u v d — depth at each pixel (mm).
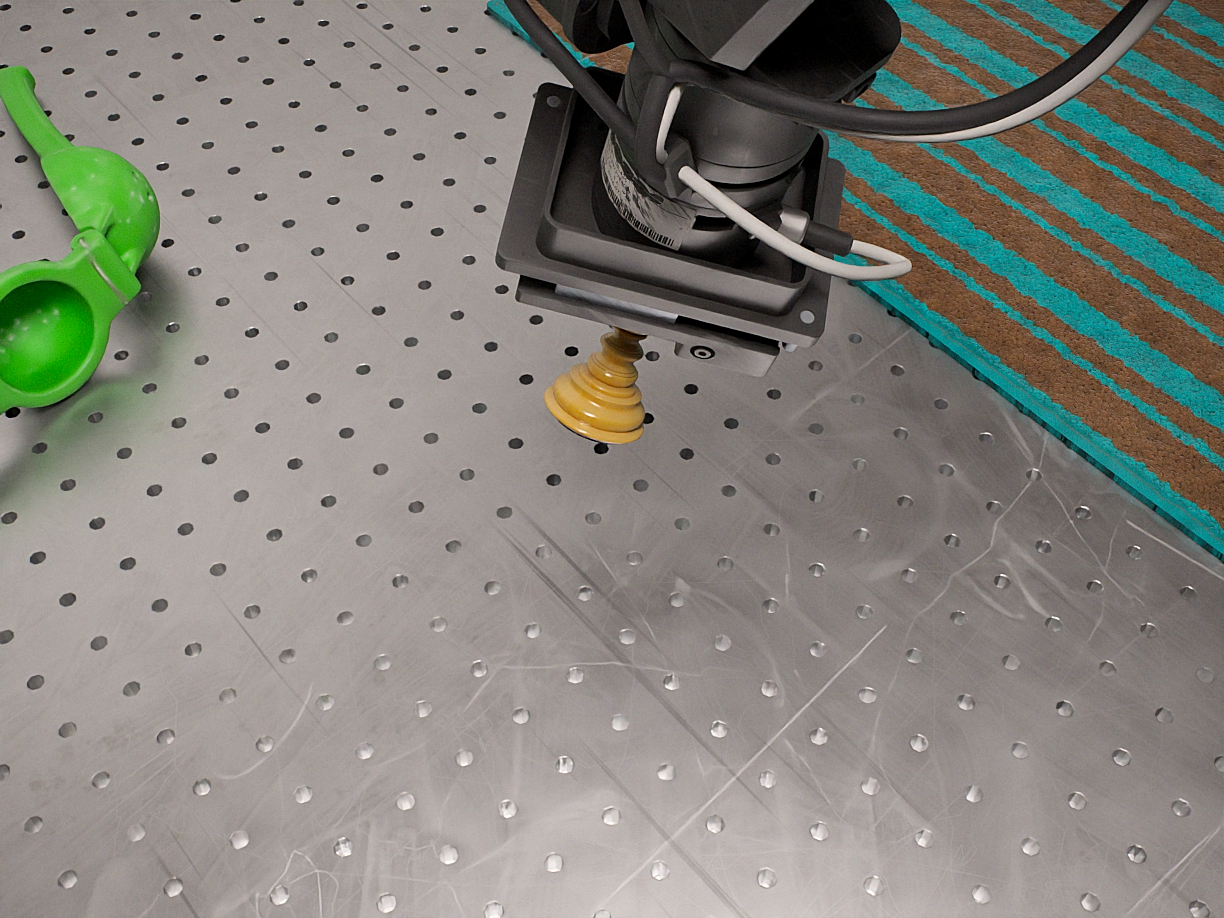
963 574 536
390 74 729
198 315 619
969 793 487
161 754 486
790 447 574
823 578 534
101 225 581
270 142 693
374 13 762
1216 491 557
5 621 520
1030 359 600
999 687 505
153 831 469
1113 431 576
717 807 476
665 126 347
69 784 479
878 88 718
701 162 376
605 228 430
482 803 476
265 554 539
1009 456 572
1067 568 538
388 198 668
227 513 551
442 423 581
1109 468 563
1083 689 505
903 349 609
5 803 475
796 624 521
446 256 643
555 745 490
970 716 498
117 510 552
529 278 444
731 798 478
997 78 724
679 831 470
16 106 676
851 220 655
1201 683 507
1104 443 572
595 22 382
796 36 346
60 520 549
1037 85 310
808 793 479
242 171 680
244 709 498
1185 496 555
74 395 589
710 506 555
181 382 594
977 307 620
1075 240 647
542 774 483
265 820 472
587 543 544
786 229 415
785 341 440
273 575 533
